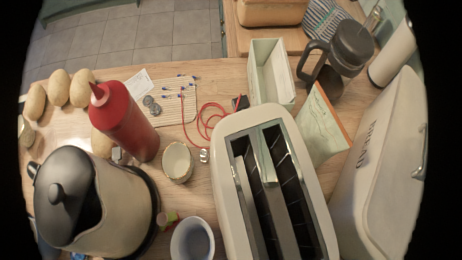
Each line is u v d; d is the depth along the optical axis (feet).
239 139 0.970
